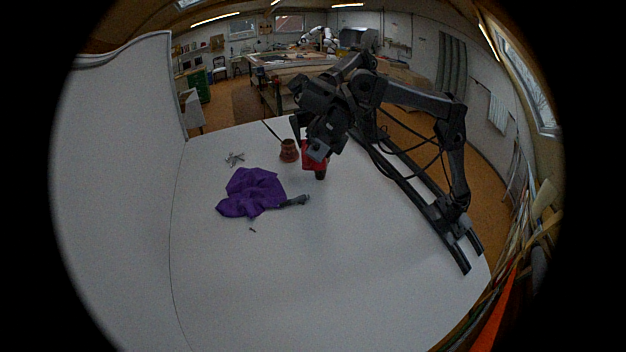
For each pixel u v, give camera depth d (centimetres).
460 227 51.7
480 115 224.2
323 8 518.5
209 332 33.7
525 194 63.8
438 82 288.3
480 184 195.8
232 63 564.8
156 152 61.6
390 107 364.7
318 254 55.9
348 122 41.6
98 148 18.3
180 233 59.1
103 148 21.9
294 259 54.7
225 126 308.6
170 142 79.3
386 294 44.5
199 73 352.8
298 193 74.4
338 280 49.3
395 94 34.9
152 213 49.3
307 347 33.9
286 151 85.0
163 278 40.4
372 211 67.2
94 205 13.6
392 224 62.6
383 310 40.8
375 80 34.3
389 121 315.4
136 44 23.7
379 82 34.0
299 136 64.6
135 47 24.5
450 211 55.1
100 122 17.2
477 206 168.3
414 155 242.8
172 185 73.9
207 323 36.2
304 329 38.4
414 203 68.3
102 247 11.5
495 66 96.8
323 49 570.9
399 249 55.1
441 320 31.5
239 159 89.5
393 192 73.6
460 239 53.6
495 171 214.3
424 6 195.1
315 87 38.4
